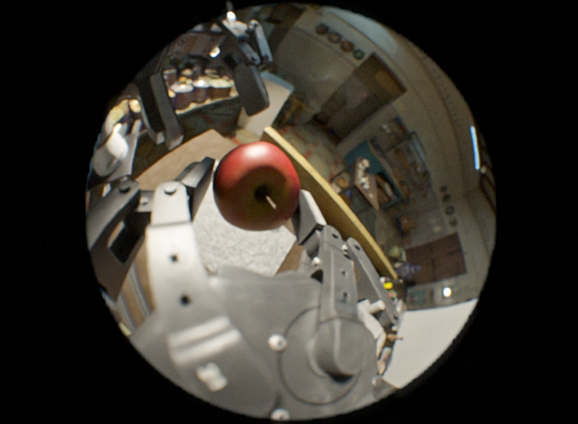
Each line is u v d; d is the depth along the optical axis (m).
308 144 2.597
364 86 2.430
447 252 2.352
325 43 1.248
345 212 0.481
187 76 0.578
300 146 2.397
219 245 0.291
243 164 0.062
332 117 3.568
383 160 2.700
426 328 0.568
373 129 2.472
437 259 2.608
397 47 0.749
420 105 1.477
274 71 1.979
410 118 1.839
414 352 0.483
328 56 1.482
